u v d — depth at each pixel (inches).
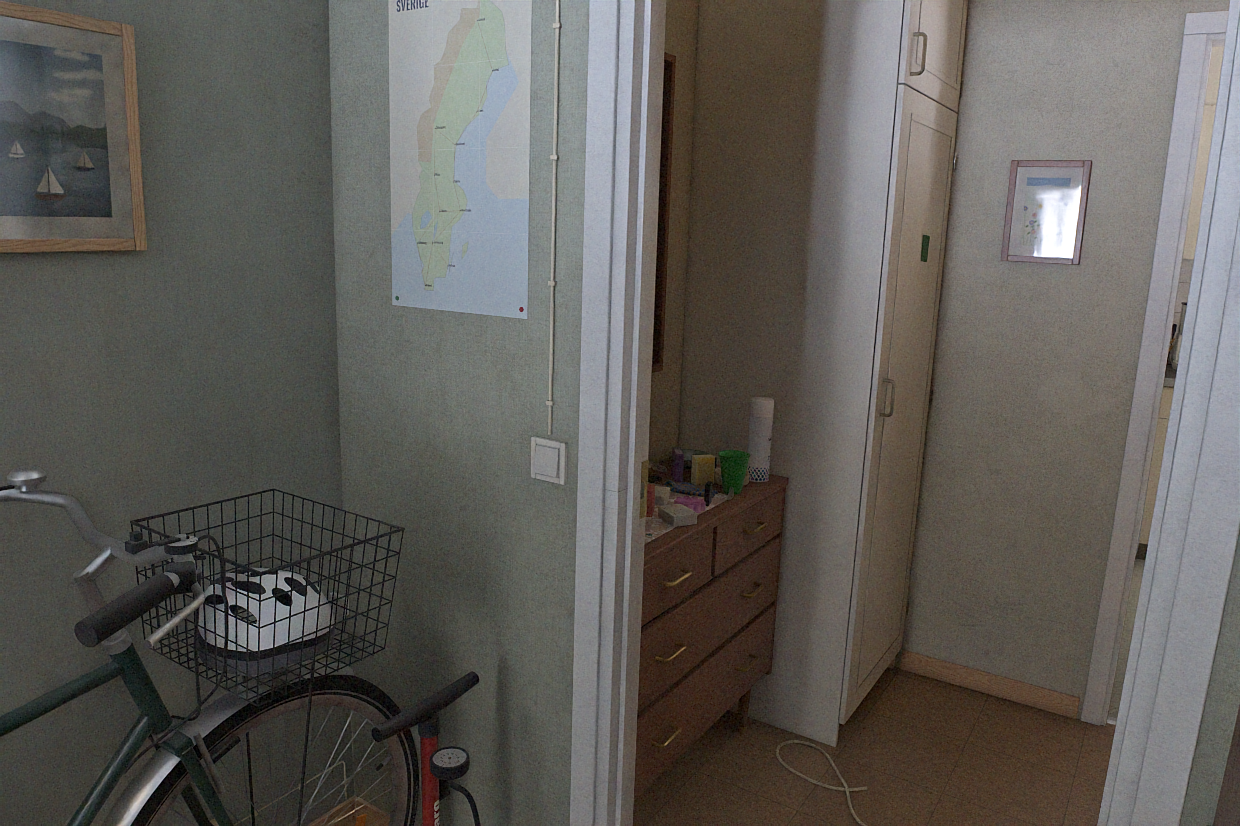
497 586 70.48
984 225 106.14
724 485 91.62
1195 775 44.71
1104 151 97.85
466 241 66.59
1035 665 110.71
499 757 73.52
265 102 67.53
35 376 56.39
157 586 39.54
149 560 46.34
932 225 102.42
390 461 75.22
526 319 64.60
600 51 57.13
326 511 78.28
